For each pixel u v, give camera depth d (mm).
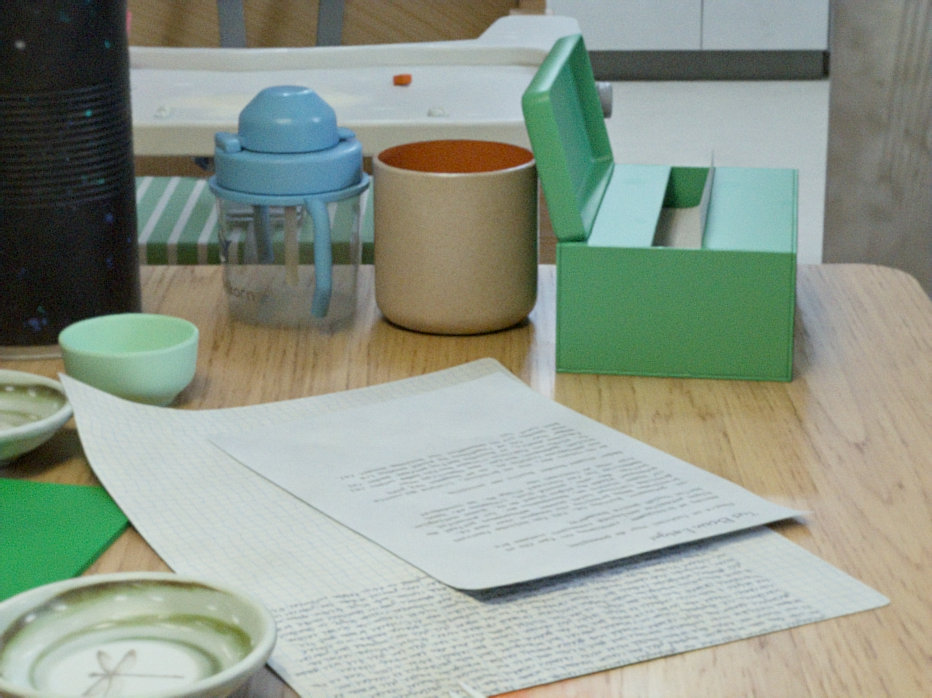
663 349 1014
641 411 974
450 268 1062
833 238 2160
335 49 1652
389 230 1072
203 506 864
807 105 5165
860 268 1193
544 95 992
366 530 840
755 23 5364
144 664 715
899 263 2143
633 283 1007
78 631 733
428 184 1052
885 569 808
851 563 813
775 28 5368
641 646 744
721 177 1131
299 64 1649
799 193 4348
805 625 762
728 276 1000
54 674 708
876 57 2096
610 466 906
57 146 1020
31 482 884
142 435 922
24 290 1034
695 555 819
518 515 854
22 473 903
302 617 767
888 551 824
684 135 4857
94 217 1039
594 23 5364
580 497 872
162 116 1502
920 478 895
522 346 1063
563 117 1100
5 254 1029
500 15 2009
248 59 1642
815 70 5459
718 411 973
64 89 1014
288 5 2026
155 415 948
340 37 1996
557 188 1002
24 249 1029
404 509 861
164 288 1160
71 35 1010
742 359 1011
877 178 2128
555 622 762
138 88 1592
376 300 1098
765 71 5459
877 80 2102
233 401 988
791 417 966
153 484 879
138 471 888
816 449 927
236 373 1025
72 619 736
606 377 1019
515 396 988
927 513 859
